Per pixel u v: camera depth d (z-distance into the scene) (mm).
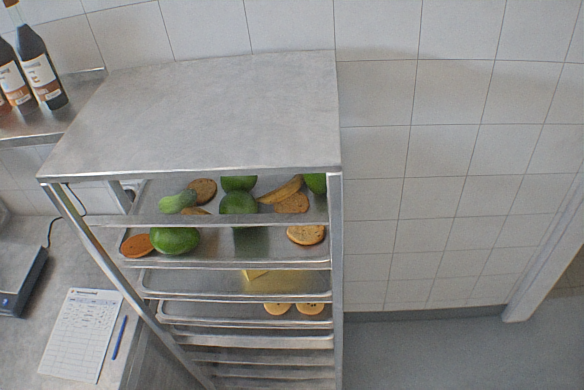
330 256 825
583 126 1005
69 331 1027
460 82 947
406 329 1848
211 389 1478
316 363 1256
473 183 1194
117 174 621
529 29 825
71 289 1134
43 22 864
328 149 607
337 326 972
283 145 624
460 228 1354
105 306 1085
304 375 1371
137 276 1162
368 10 835
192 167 607
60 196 680
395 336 1829
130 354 989
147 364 1079
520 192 1211
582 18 783
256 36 894
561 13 784
